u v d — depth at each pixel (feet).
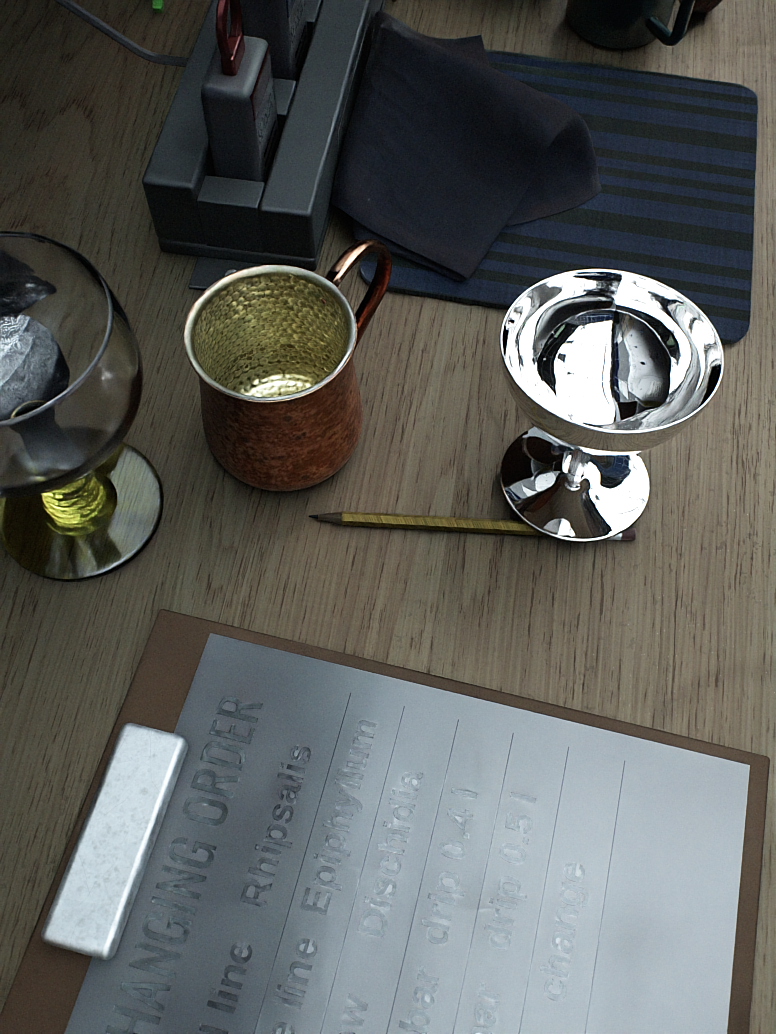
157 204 1.950
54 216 2.119
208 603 1.708
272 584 1.726
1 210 2.126
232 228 1.975
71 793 1.556
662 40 2.295
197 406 1.897
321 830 1.517
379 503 1.803
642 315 1.656
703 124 2.254
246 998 1.409
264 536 1.770
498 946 1.444
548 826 1.524
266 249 2.013
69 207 2.132
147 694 1.618
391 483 1.823
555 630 1.692
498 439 1.870
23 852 1.514
